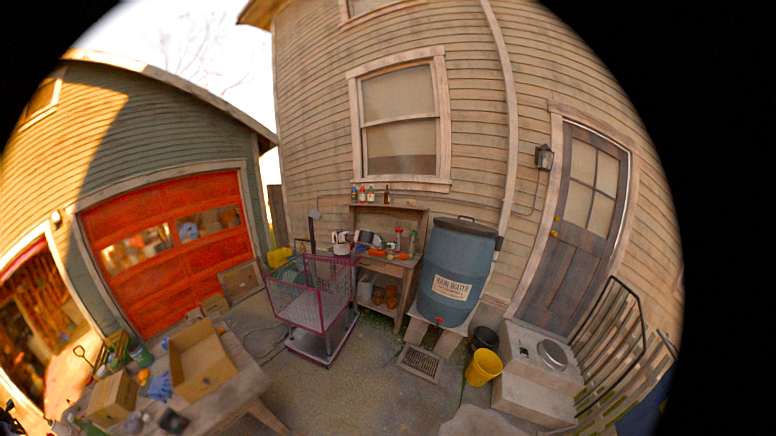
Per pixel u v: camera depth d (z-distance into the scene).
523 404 0.621
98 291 0.940
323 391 1.252
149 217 1.378
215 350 0.688
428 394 1.103
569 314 0.665
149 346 1.574
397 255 1.434
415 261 1.392
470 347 1.336
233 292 2.492
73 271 0.596
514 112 0.387
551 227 0.643
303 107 1.559
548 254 0.739
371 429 0.946
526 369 0.756
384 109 1.165
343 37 0.660
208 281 2.391
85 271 0.747
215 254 2.364
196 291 2.251
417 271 1.690
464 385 1.082
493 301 1.266
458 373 1.198
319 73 1.131
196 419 0.394
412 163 1.598
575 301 0.595
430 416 0.942
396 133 1.270
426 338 1.634
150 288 1.636
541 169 0.469
